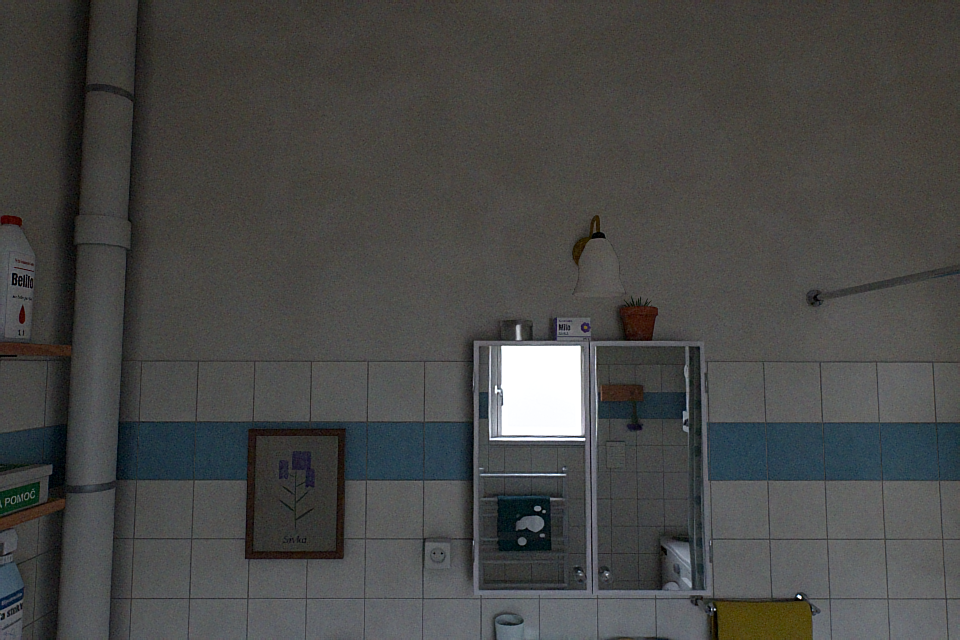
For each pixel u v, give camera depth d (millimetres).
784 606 1515
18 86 1399
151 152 1686
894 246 1671
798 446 1625
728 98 1702
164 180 1680
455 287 1659
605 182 1683
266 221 1672
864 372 1640
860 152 1691
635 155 1689
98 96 1565
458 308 1655
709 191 1681
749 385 1637
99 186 1549
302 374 1636
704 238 1671
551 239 1670
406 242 1668
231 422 1626
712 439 1625
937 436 1628
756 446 1624
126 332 1647
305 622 1588
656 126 1695
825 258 1668
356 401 1631
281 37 1712
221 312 1652
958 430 1629
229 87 1701
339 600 1591
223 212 1673
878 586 1597
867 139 1694
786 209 1678
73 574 1473
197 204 1675
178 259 1663
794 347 1649
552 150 1689
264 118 1694
